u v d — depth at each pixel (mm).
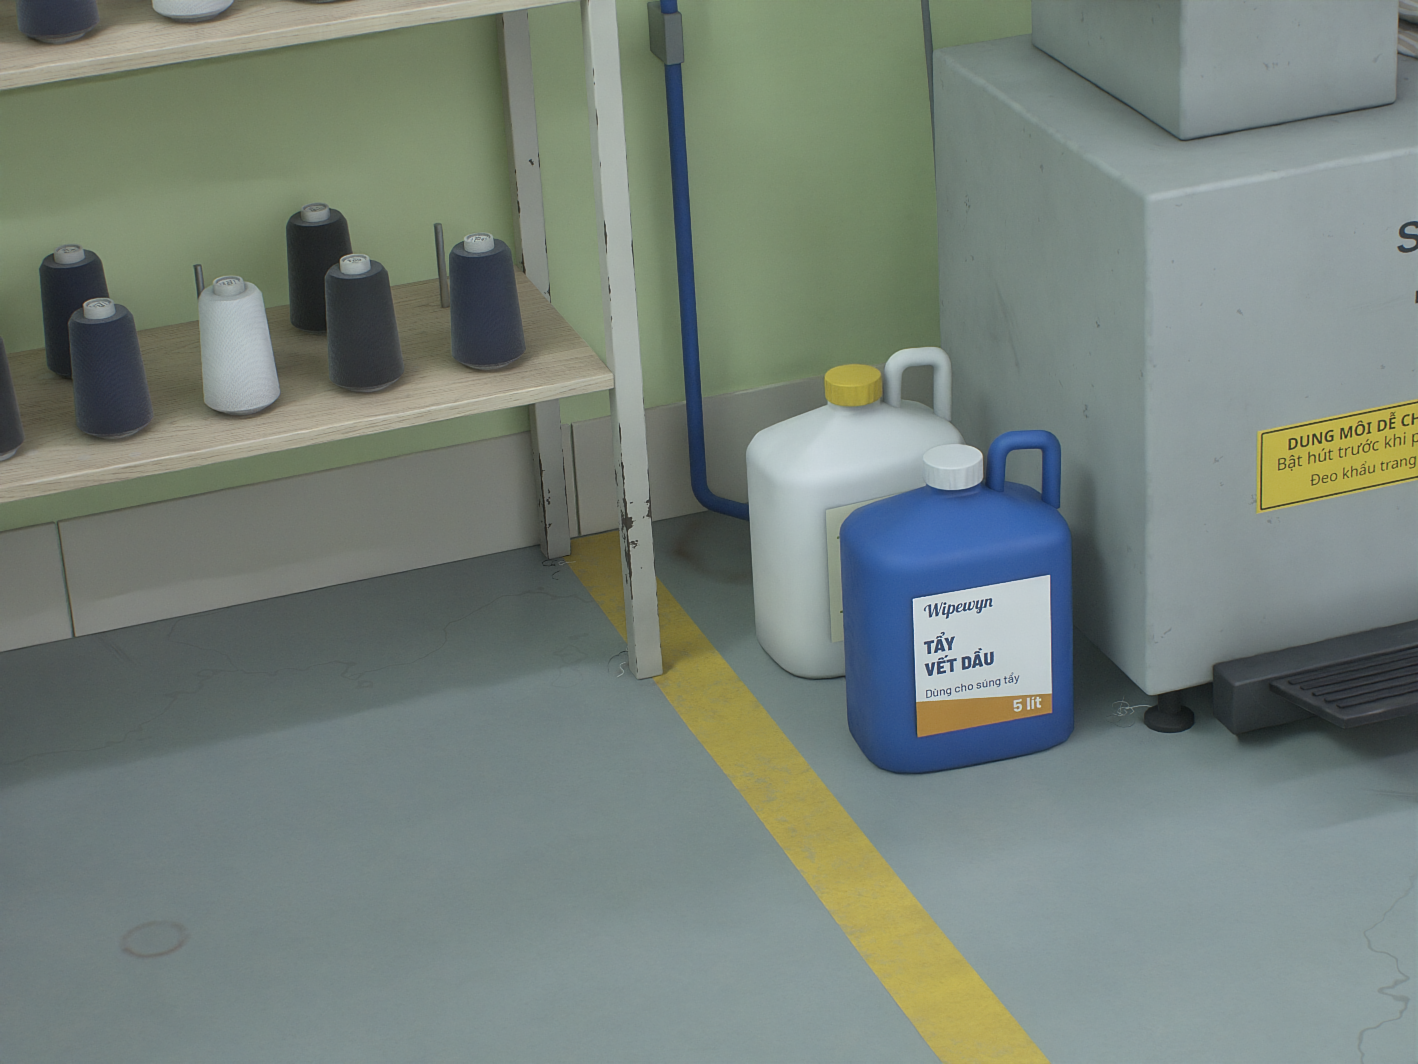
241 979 2701
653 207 3291
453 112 3186
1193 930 2687
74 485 2862
